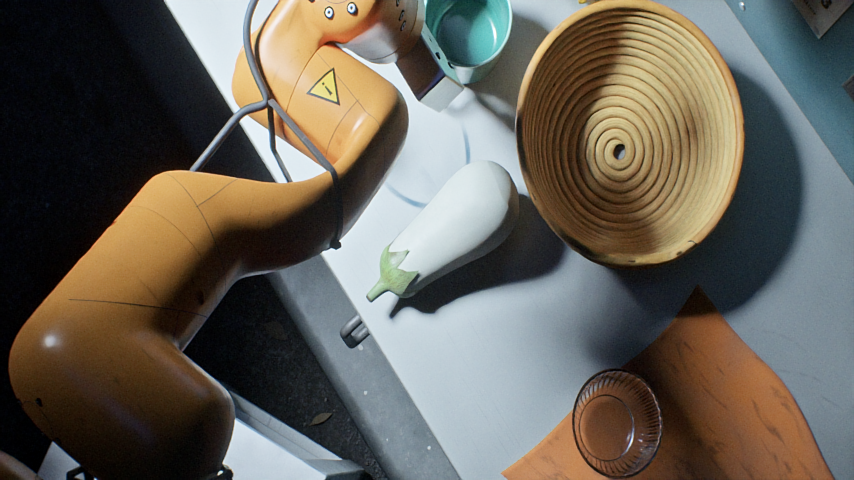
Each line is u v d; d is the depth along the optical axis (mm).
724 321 1174
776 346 1172
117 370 696
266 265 813
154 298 730
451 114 1209
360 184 825
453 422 1162
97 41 2191
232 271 786
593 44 1176
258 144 1205
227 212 775
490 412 1164
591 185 1189
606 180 1189
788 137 1204
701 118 1172
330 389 2092
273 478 1279
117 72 2182
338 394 1956
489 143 1204
